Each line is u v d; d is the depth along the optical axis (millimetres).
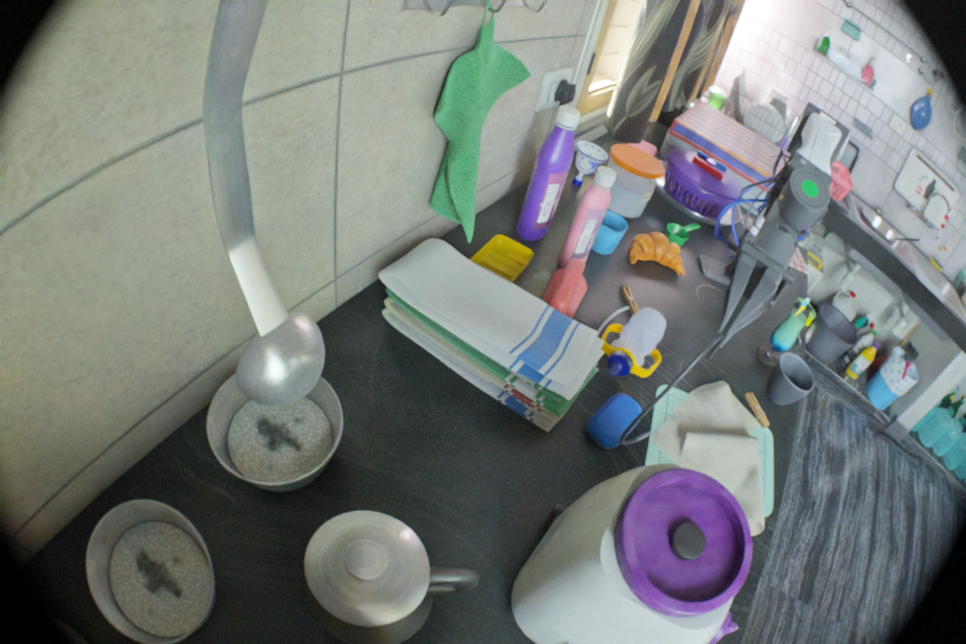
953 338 1407
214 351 507
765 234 501
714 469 599
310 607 406
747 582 494
